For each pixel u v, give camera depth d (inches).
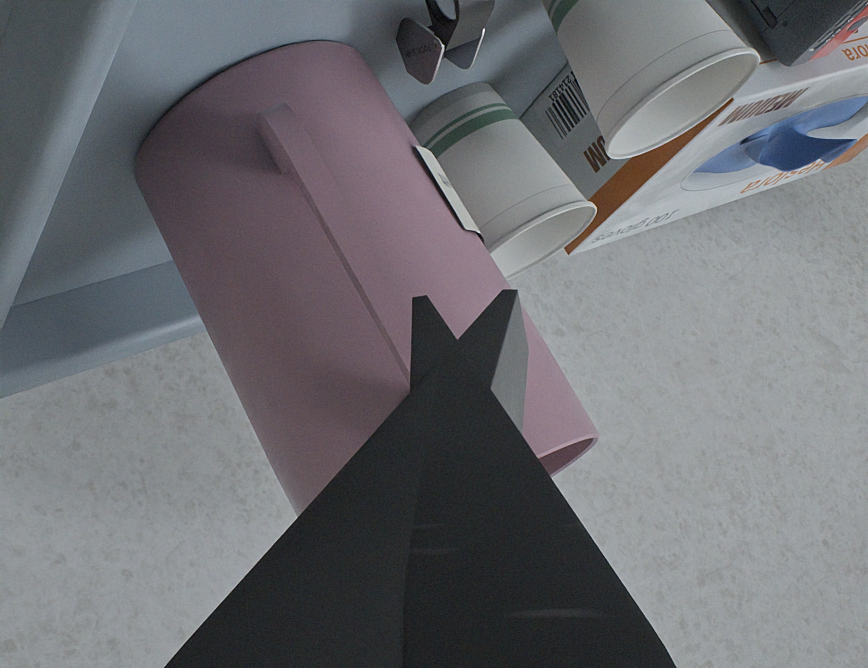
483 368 4.85
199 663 3.76
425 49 19.07
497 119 22.55
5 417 22.89
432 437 4.53
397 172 17.88
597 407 28.32
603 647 3.54
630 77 19.13
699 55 18.85
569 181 22.52
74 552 22.28
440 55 18.74
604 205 24.44
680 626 26.56
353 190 17.46
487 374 4.81
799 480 29.70
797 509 29.27
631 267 30.68
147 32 16.35
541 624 3.66
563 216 23.63
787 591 28.08
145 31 16.31
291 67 18.08
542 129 25.15
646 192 24.07
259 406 17.74
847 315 32.93
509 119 22.70
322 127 17.77
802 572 28.49
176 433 24.06
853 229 34.59
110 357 22.12
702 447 29.00
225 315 17.89
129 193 20.07
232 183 17.67
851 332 32.70
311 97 17.94
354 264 15.00
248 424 24.74
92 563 22.32
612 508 27.24
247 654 3.76
